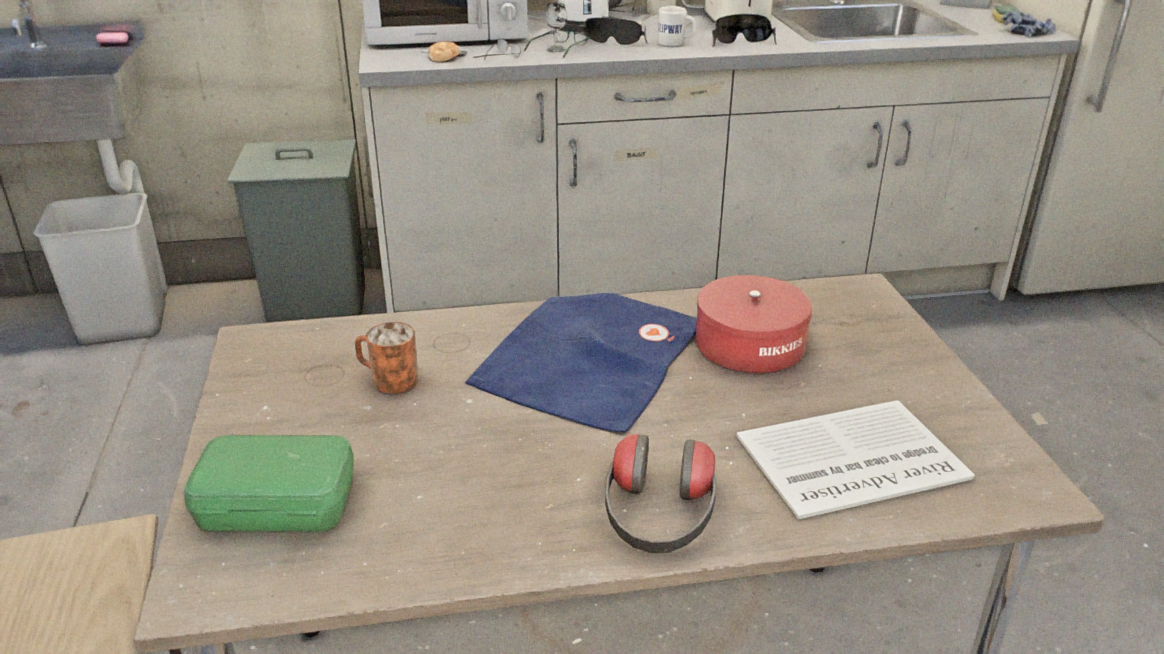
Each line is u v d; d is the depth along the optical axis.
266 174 2.992
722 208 3.050
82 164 3.222
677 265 3.125
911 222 3.192
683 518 1.375
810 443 1.509
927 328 1.819
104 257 3.013
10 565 1.694
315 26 3.125
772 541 1.337
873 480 1.435
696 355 1.738
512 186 2.892
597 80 2.771
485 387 1.644
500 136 2.807
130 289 3.090
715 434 1.541
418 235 2.921
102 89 2.734
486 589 1.260
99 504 2.501
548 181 2.903
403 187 2.836
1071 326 3.271
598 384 1.652
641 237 3.051
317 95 3.237
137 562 1.702
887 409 1.586
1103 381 2.992
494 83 2.726
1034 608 2.212
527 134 2.818
